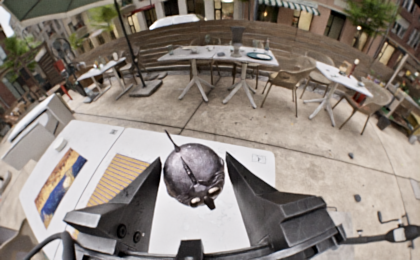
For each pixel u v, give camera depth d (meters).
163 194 0.402
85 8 1.229
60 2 0.674
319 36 1.461
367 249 0.537
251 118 1.673
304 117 1.658
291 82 1.329
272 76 1.530
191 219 0.351
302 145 1.355
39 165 0.498
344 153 1.225
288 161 1.245
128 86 2.692
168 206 0.377
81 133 0.638
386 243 0.471
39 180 0.428
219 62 2.574
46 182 0.422
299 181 1.099
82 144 0.575
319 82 1.602
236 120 1.661
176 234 0.325
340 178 1.042
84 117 2.108
